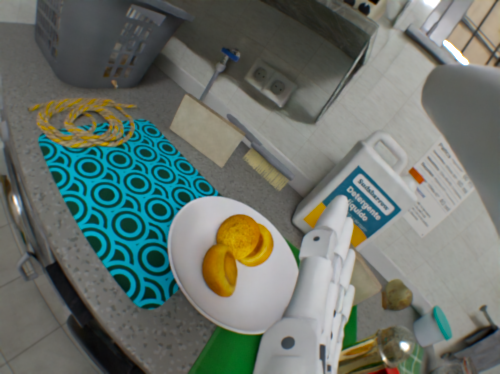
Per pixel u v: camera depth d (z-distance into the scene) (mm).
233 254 315
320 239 83
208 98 759
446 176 485
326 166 656
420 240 564
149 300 227
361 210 457
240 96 722
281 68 635
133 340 183
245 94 712
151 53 516
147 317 213
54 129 282
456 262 510
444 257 531
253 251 330
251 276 339
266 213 517
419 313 589
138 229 290
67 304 243
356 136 592
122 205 301
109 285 212
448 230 512
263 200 551
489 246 440
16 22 424
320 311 56
